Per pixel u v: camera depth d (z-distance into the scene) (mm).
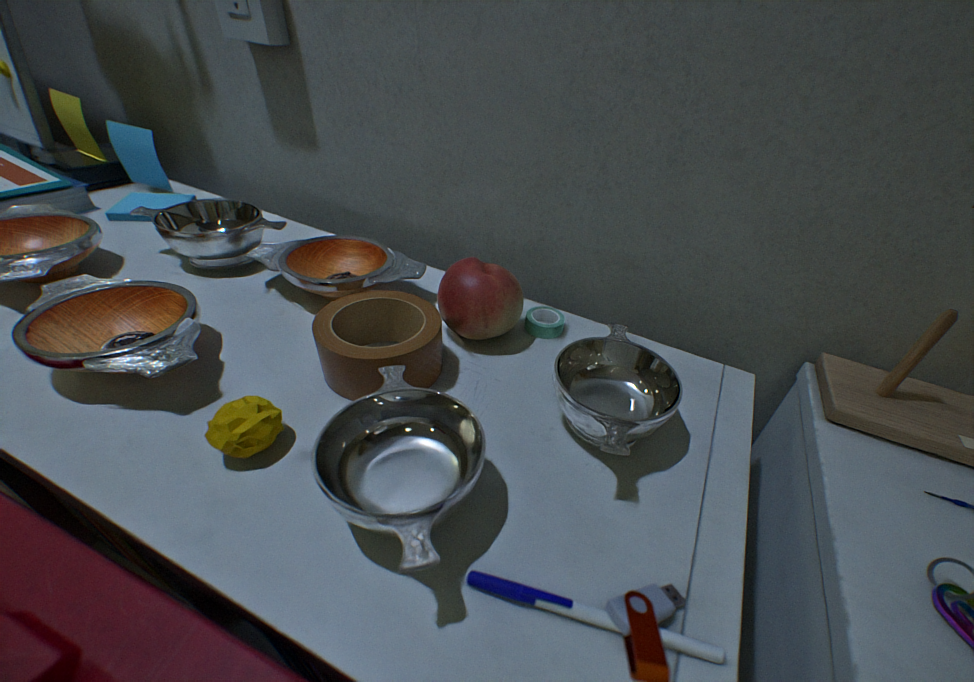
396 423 308
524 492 305
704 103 403
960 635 267
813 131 385
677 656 238
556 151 478
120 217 544
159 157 731
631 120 434
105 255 482
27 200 505
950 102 342
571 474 322
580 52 418
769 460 498
